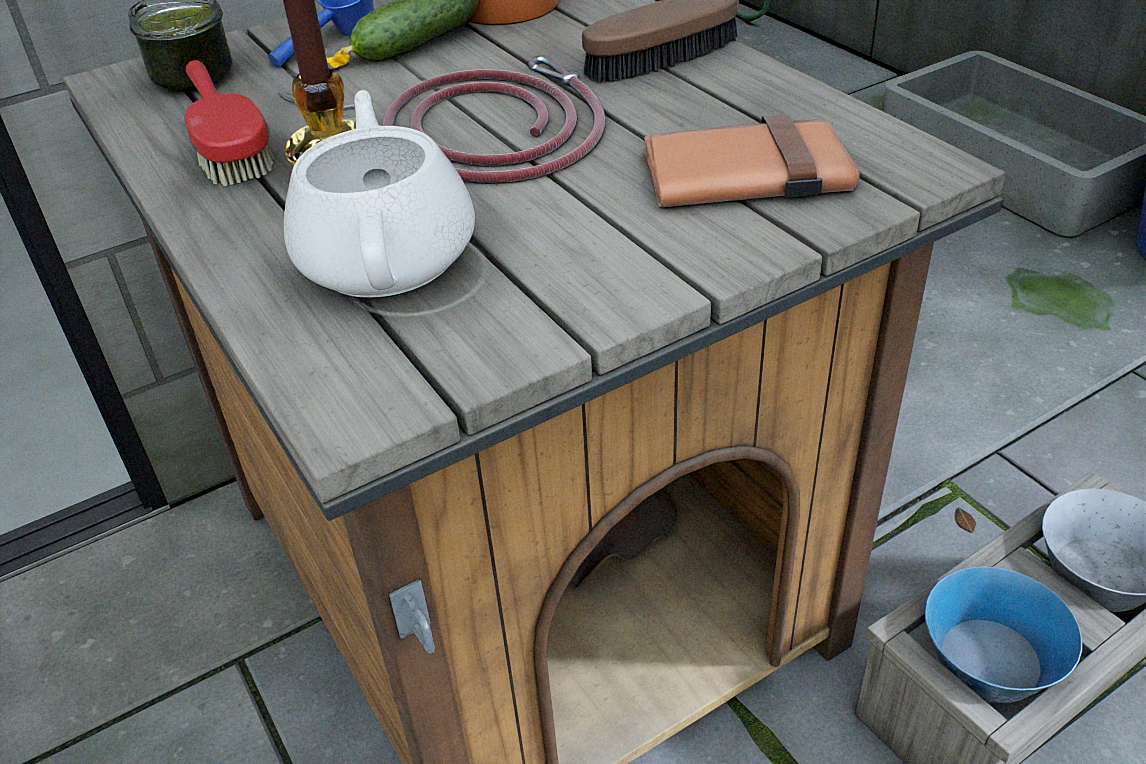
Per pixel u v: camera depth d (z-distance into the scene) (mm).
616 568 1252
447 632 797
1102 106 1960
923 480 1418
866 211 763
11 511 1458
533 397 643
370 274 633
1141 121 1904
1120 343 1618
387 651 781
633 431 790
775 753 1122
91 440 1564
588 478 790
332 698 1203
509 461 731
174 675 1237
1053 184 1811
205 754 1156
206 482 1466
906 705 1059
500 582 800
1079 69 2002
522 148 863
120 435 1353
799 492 960
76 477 1504
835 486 1008
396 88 965
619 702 1113
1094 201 1806
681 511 1317
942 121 1968
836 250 728
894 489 1408
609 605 1210
